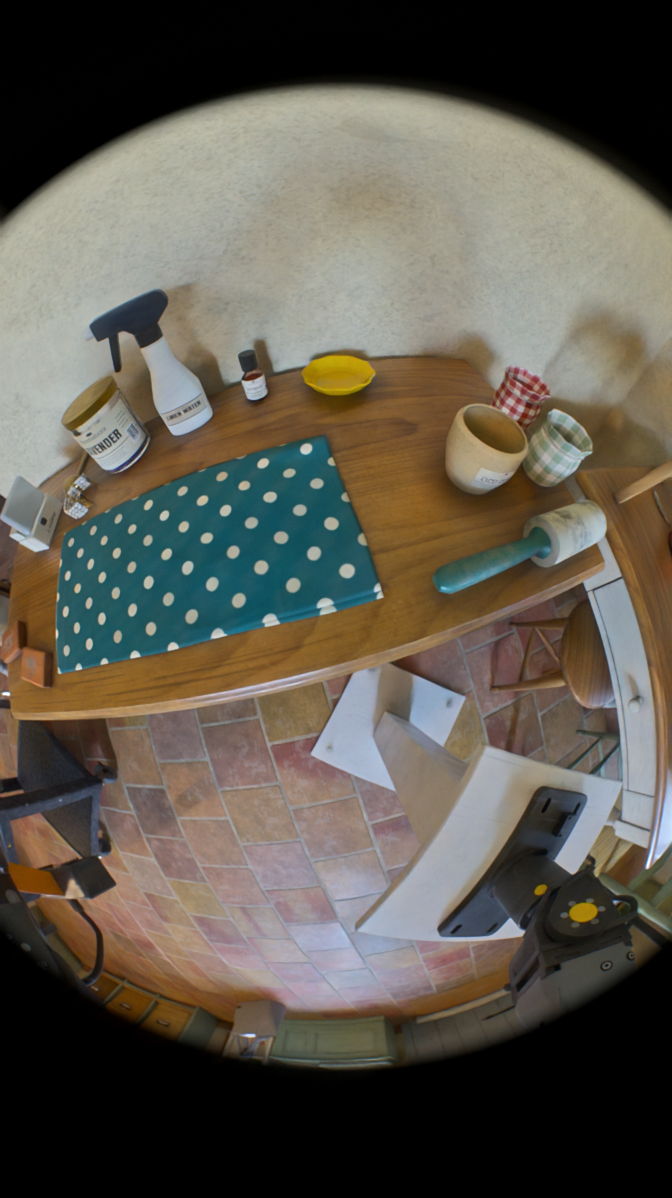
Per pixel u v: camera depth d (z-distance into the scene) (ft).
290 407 1.059
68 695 0.672
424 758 1.294
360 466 0.944
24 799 0.859
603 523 0.704
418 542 0.849
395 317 1.012
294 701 2.979
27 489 0.696
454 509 0.888
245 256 0.569
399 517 0.877
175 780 2.588
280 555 0.832
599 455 2.276
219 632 0.757
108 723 2.771
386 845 2.356
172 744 2.752
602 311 0.737
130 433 0.884
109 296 0.459
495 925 0.310
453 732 2.825
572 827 0.424
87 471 1.013
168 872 2.007
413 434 1.000
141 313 0.484
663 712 0.624
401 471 0.937
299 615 0.778
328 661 0.740
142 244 0.325
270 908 1.926
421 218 0.468
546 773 0.530
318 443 0.945
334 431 1.003
